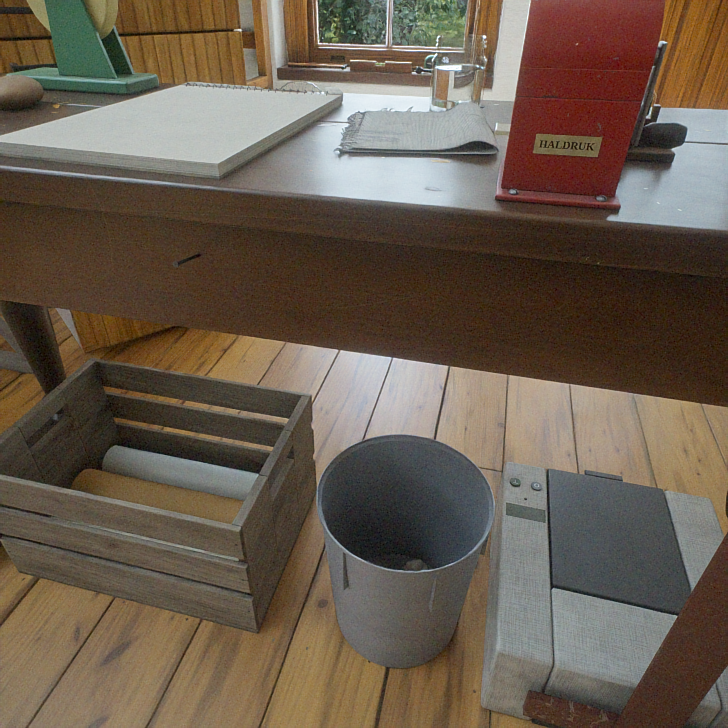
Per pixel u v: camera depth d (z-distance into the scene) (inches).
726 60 89.47
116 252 18.63
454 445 47.56
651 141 14.37
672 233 13.17
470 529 32.26
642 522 33.32
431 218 14.41
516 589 29.61
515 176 14.68
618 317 15.48
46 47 43.54
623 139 13.59
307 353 59.08
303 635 33.84
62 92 27.26
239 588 31.34
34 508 32.00
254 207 15.52
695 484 44.12
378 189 15.39
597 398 53.04
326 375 56.00
